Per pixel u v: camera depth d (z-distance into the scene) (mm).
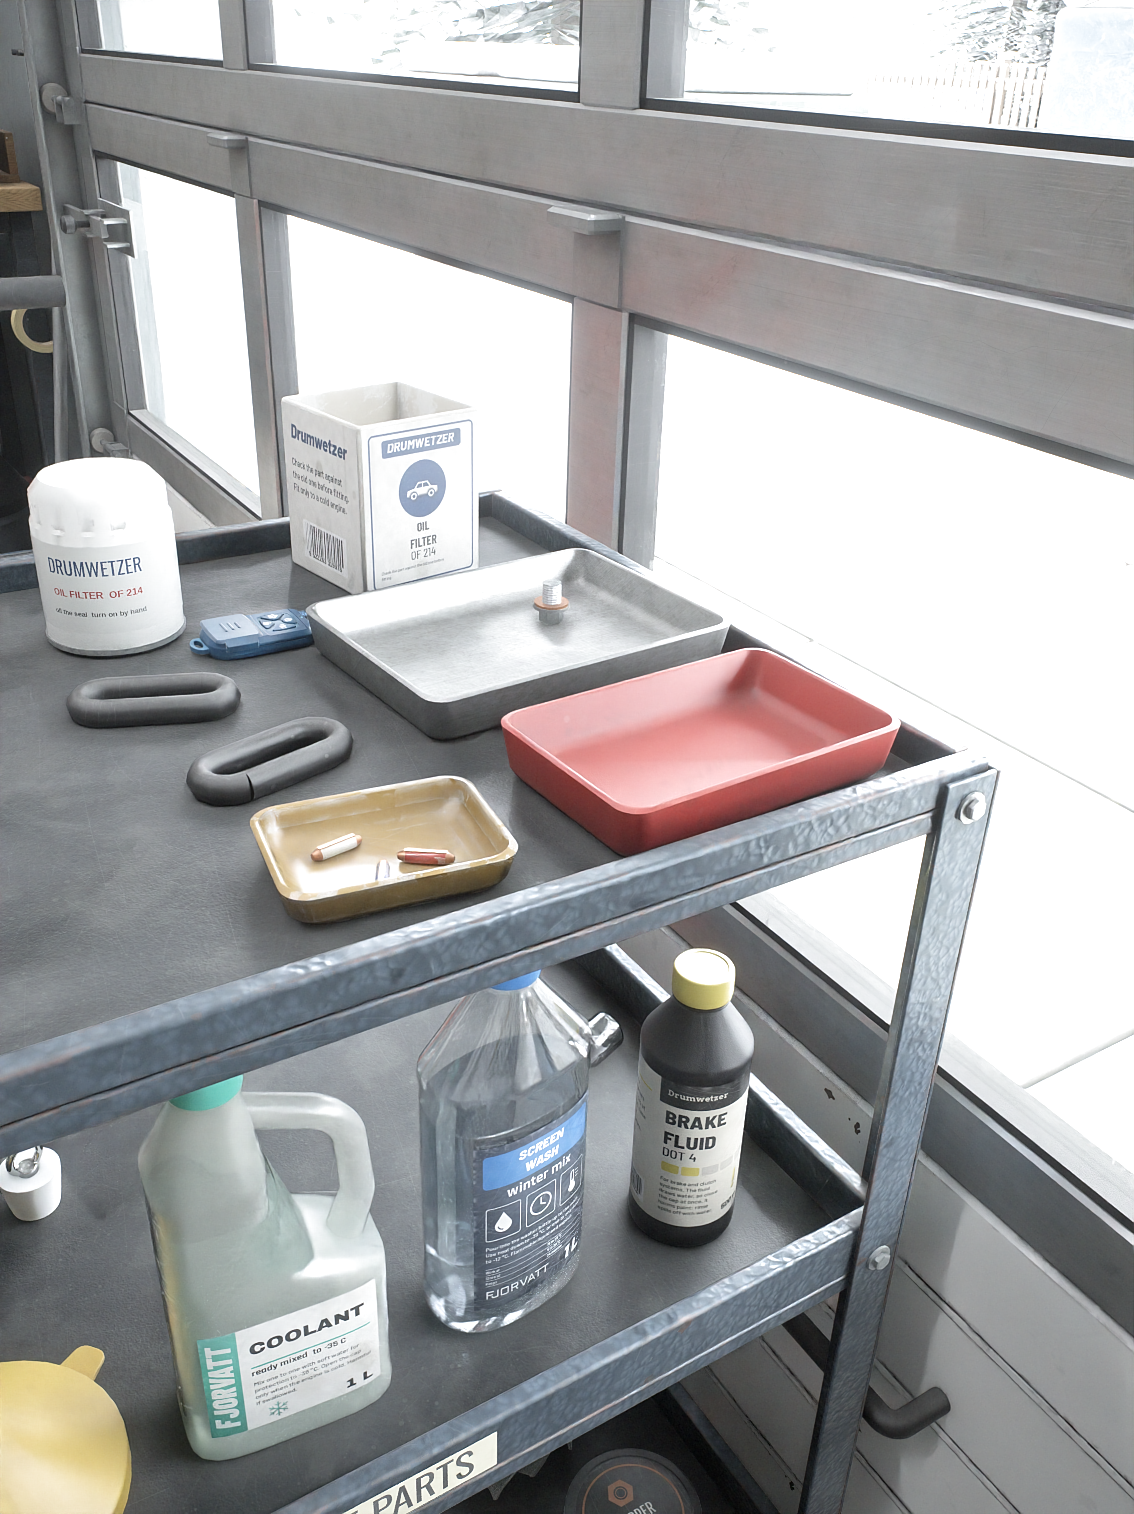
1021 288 641
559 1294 760
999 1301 824
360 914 526
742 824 571
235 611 809
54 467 730
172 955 507
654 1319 706
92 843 574
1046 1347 797
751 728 681
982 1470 877
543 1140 686
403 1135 866
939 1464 917
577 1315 748
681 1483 977
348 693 713
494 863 537
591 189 921
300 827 572
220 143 1439
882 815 607
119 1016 475
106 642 736
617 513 992
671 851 550
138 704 666
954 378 686
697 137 814
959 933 678
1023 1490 846
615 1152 859
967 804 630
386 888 522
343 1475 660
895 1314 920
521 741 611
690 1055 727
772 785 598
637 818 556
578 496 1029
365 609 769
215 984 492
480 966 513
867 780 646
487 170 1033
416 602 787
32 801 604
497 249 1047
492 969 516
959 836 641
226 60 1443
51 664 733
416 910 538
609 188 903
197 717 674
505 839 552
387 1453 635
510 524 966
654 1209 784
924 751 654
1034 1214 779
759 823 572
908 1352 918
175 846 574
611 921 542
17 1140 433
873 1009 873
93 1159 839
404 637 770
